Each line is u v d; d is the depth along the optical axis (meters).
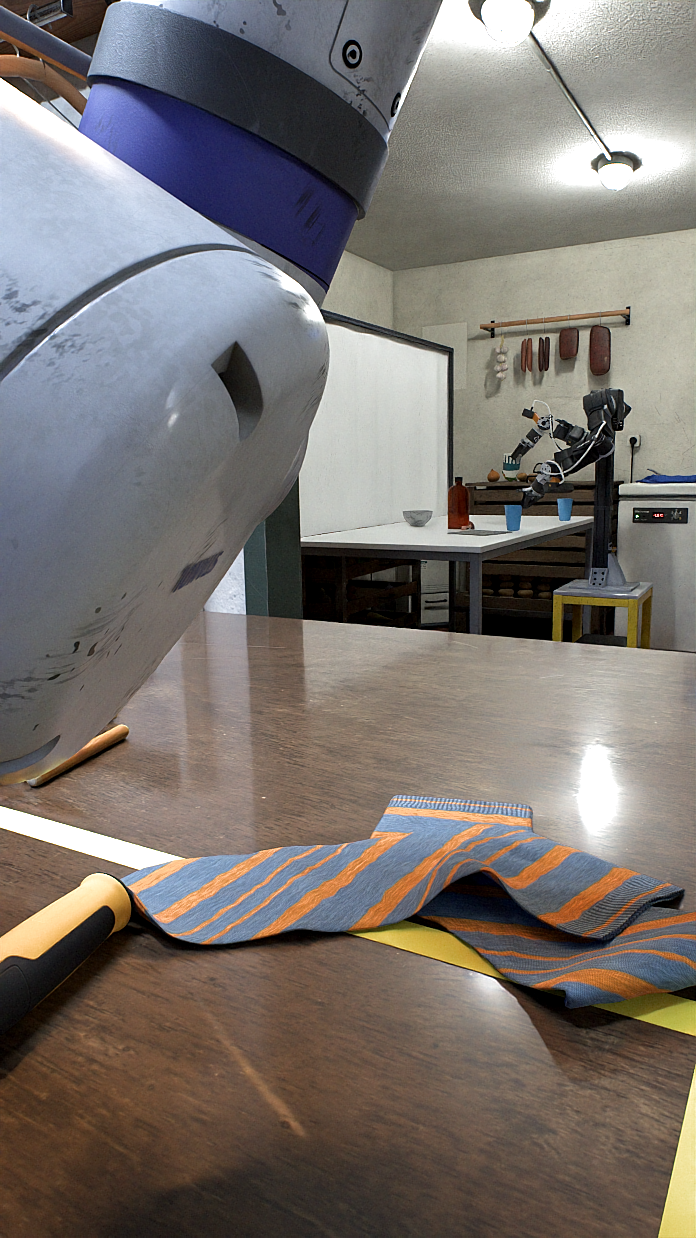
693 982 0.284
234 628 0.977
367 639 0.900
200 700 0.674
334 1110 0.240
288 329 0.117
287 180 0.224
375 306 5.012
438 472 4.271
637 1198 0.209
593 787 0.477
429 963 0.311
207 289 0.109
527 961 0.307
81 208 0.108
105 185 0.114
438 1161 0.222
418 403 4.014
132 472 0.098
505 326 4.757
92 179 0.113
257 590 1.481
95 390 0.098
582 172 3.462
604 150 3.170
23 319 0.098
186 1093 0.248
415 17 0.231
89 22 1.432
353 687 0.705
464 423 5.107
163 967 0.312
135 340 0.101
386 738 0.571
